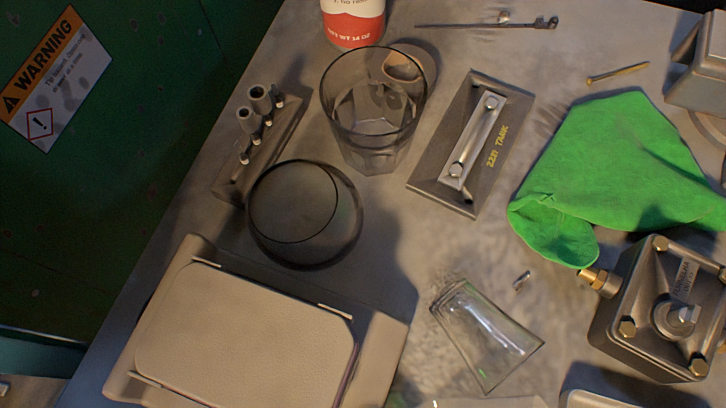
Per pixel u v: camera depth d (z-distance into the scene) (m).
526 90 0.480
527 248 0.418
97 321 0.568
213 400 0.286
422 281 0.410
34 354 0.686
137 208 0.568
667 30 0.501
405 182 0.446
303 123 0.475
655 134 0.448
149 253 0.429
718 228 0.406
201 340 0.300
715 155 0.445
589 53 0.494
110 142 0.490
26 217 0.420
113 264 0.559
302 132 0.471
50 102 0.406
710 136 0.442
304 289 0.367
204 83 0.618
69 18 0.397
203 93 0.623
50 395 0.888
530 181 0.418
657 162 0.427
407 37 0.510
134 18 0.466
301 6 0.532
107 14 0.434
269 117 0.441
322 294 0.365
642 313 0.348
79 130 0.446
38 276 0.458
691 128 0.456
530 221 0.417
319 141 0.466
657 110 0.465
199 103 0.622
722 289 0.353
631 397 0.370
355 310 0.359
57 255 0.470
